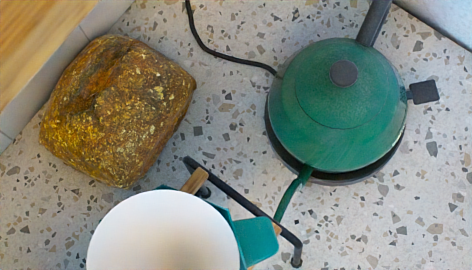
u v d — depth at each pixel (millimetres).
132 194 831
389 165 819
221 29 880
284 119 744
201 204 552
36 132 861
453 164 814
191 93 835
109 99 770
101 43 814
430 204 804
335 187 817
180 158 839
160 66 804
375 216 804
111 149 774
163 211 567
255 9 884
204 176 637
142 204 556
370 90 702
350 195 813
